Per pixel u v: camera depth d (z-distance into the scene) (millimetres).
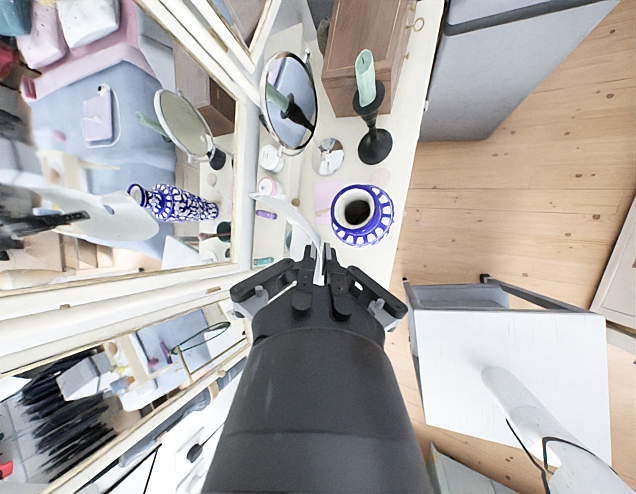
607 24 734
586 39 759
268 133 506
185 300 428
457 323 572
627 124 738
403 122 437
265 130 509
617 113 746
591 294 827
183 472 507
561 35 462
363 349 65
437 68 601
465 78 616
